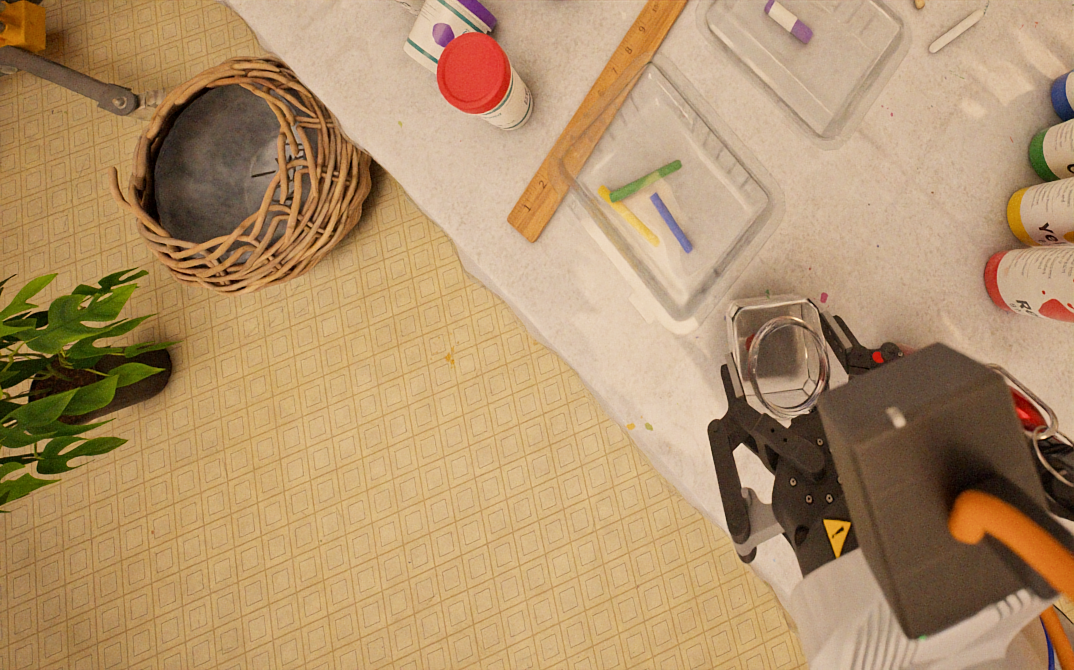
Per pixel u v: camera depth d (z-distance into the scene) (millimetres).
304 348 1036
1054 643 129
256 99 1024
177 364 1026
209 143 999
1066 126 350
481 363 1035
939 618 83
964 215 375
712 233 370
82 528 968
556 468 1000
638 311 359
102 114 1122
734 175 378
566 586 962
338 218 932
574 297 360
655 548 976
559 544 975
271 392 1019
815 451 199
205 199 990
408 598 954
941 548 83
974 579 83
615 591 962
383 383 1025
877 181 379
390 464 997
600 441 1011
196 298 1051
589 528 981
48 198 1085
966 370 91
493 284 368
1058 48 402
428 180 374
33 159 1101
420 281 1064
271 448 999
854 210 375
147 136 861
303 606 949
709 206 374
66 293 1049
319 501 983
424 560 967
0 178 1092
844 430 89
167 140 919
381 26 397
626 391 349
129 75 1140
